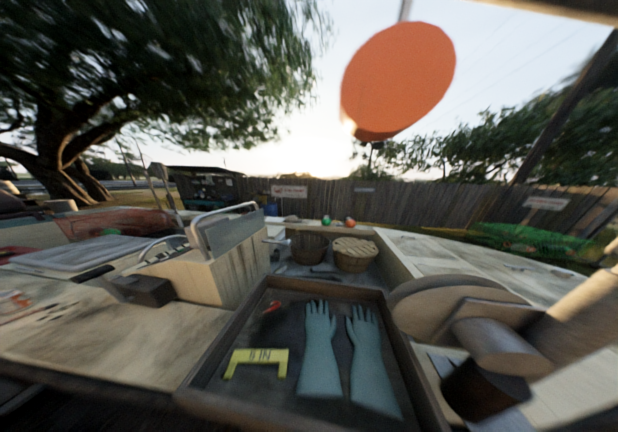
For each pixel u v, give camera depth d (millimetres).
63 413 789
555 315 262
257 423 289
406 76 139
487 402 278
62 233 1676
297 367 425
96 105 4245
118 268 972
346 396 371
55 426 748
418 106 147
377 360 435
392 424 331
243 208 4992
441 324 364
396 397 372
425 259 1076
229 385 384
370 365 420
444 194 3820
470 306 308
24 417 772
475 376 290
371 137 182
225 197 4116
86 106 4175
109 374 406
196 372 342
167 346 476
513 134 5017
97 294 670
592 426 348
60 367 417
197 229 508
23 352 448
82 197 5601
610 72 7120
